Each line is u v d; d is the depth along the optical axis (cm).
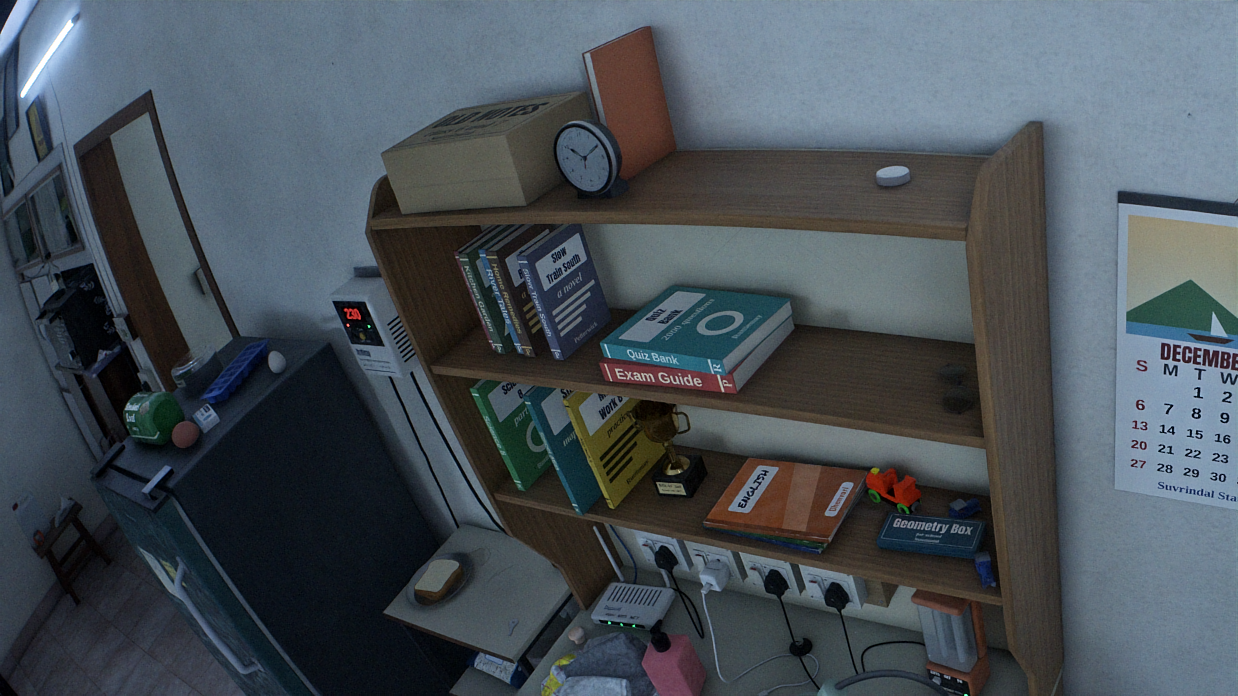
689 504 150.1
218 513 139.7
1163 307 120.1
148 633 269.4
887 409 118.3
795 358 128.0
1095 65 99.2
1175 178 107.1
